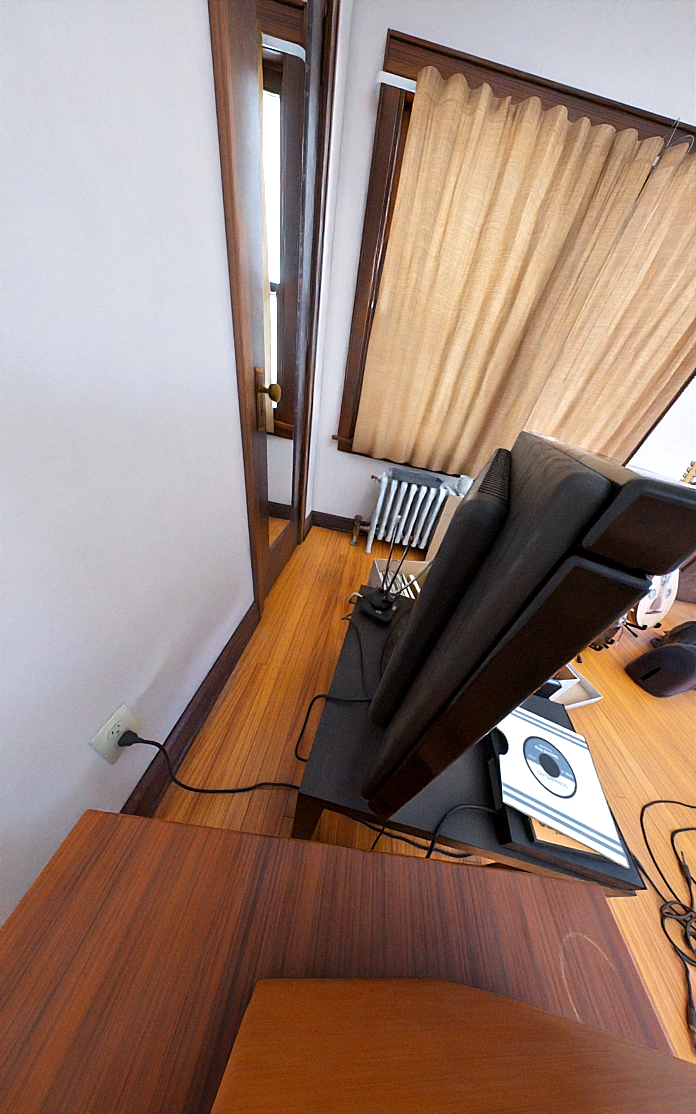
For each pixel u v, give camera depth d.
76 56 0.265
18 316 0.262
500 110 0.925
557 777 0.438
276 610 1.256
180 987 0.176
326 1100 0.063
